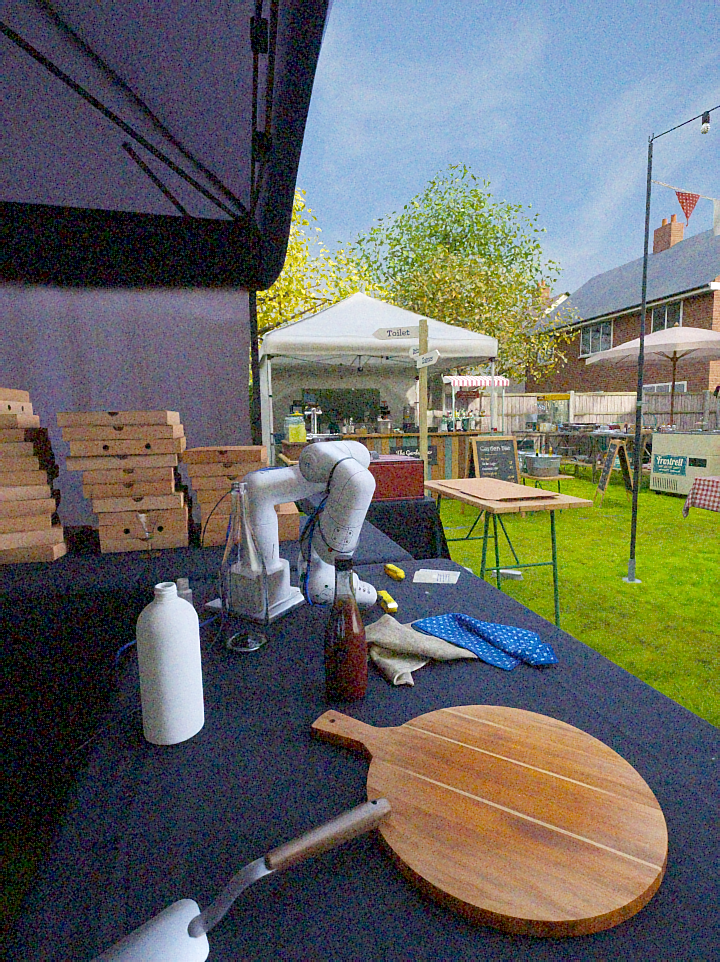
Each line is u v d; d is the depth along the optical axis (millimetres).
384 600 1081
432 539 2506
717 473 6280
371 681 788
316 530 971
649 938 395
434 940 396
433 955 385
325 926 409
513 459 5701
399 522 2466
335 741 634
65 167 1725
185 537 1653
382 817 482
